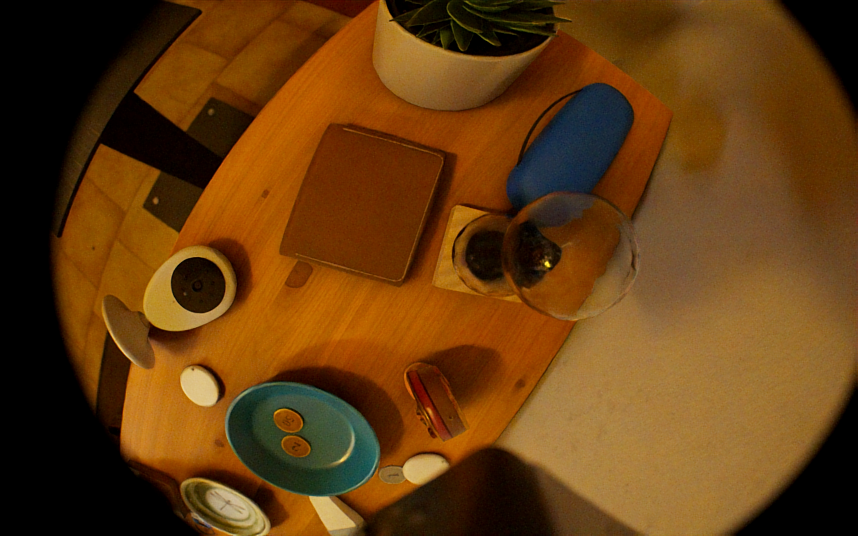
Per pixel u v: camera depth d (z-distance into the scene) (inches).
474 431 11.34
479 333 11.45
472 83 9.04
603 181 12.66
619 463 7.36
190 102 35.23
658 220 12.43
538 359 11.92
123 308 7.38
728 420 5.59
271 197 9.99
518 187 10.48
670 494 5.39
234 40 36.43
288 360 9.99
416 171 10.37
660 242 11.66
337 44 10.45
